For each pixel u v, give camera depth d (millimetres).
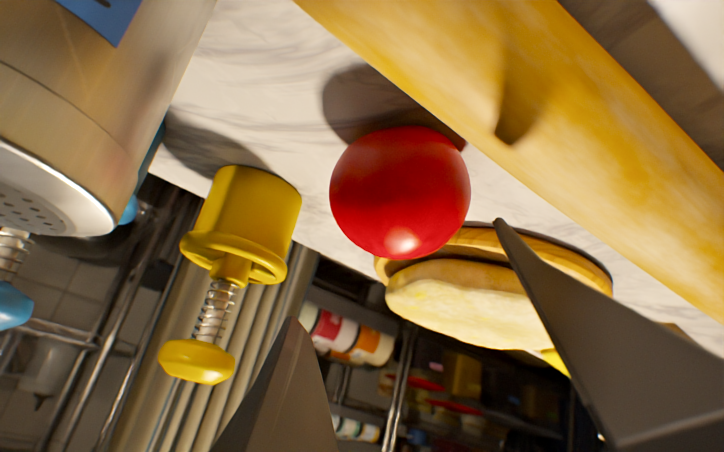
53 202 117
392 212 190
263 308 1450
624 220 163
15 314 211
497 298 292
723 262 182
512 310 301
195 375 253
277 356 145
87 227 133
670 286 205
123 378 1831
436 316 348
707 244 174
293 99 217
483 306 304
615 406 78
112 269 1871
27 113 104
